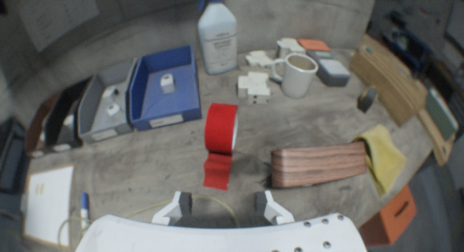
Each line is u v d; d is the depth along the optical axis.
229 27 0.361
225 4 0.390
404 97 0.271
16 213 0.246
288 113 0.366
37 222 0.189
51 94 0.414
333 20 0.464
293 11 0.431
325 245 0.071
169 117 0.340
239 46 0.517
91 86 0.393
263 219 0.237
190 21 0.411
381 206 0.205
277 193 0.261
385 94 0.344
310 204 0.241
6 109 0.309
